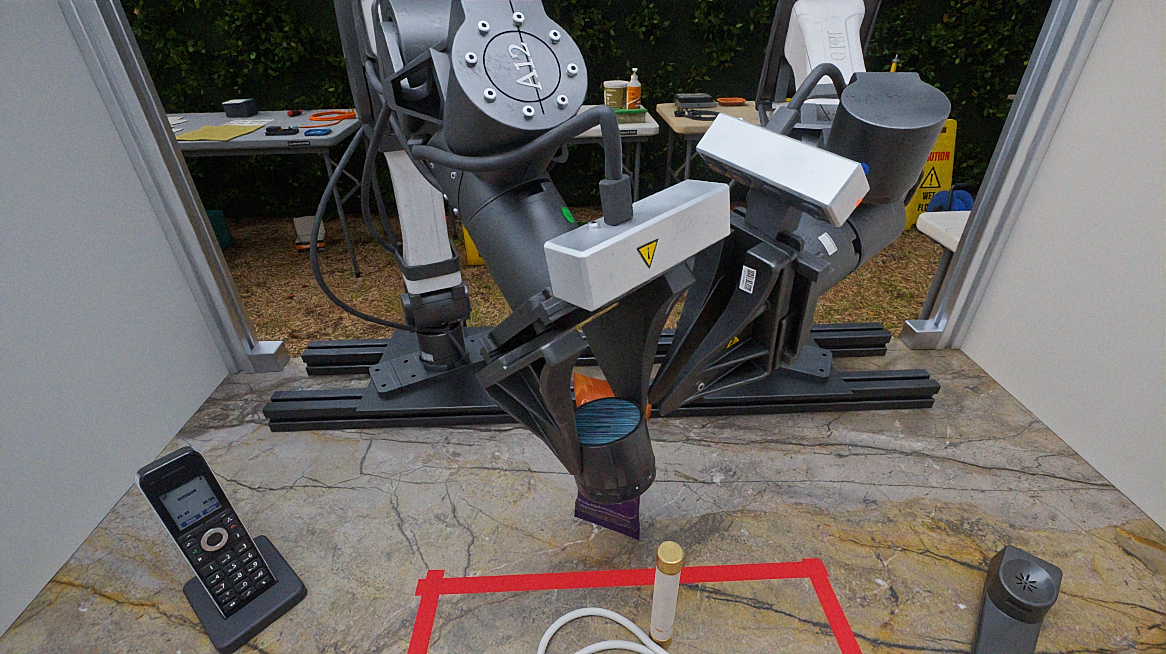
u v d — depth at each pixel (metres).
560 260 0.206
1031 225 0.719
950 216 1.462
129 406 0.647
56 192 0.563
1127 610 0.498
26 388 0.525
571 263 0.201
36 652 0.483
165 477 0.448
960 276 0.797
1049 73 0.642
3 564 0.499
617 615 0.495
